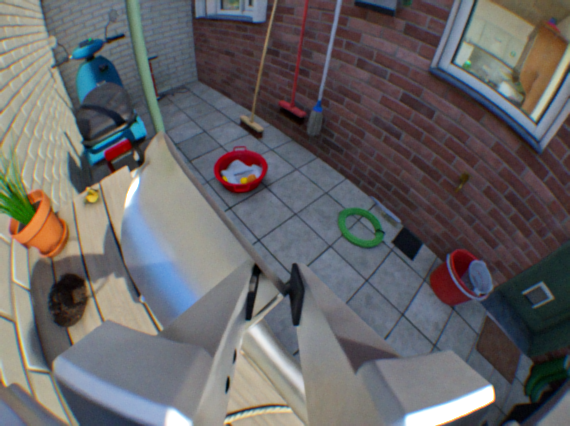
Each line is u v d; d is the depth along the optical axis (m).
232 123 2.032
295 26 1.212
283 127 1.954
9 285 0.230
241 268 0.076
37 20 0.547
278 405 0.285
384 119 1.196
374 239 1.351
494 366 0.867
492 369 0.861
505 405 0.672
